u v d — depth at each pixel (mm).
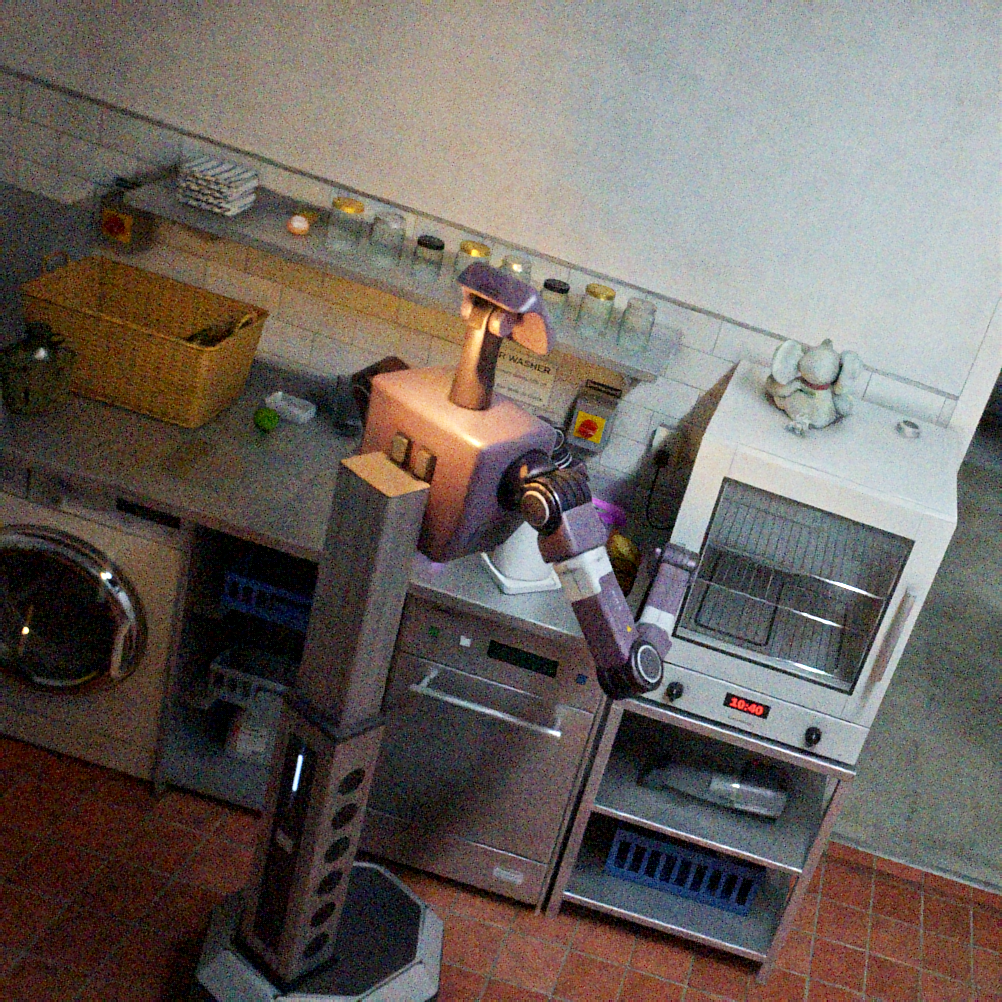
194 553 2976
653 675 2277
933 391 3277
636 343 3114
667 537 3419
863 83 2991
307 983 2626
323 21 3038
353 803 2467
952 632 5367
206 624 3192
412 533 2236
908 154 3048
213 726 3460
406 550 2245
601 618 2238
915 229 3119
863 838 4009
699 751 3477
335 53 3066
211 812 3272
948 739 4651
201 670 3257
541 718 3041
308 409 3373
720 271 3202
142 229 3241
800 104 3022
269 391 3417
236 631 3411
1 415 2921
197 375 3048
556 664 2972
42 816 3097
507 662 2982
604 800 3186
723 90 3024
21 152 3227
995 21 2912
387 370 2391
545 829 3176
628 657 2244
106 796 3210
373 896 2873
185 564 2971
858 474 2842
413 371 2320
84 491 2938
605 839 3497
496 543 2373
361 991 2650
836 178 3085
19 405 2931
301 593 3216
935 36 2936
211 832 3219
